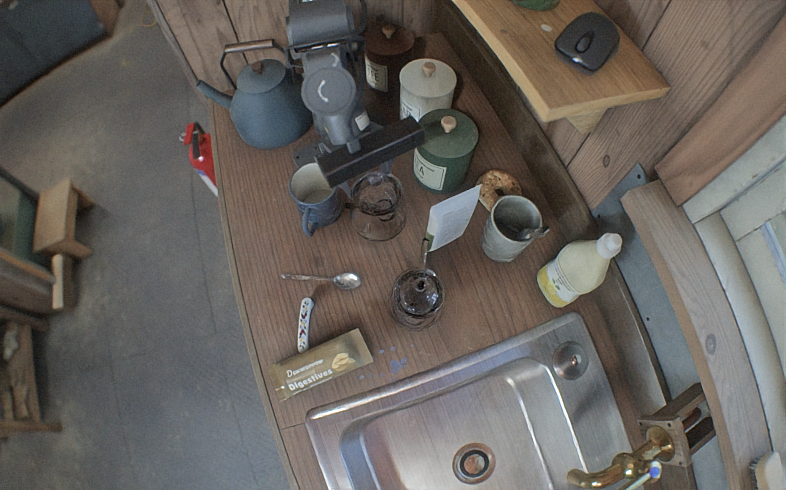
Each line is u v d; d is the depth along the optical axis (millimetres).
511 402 728
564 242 671
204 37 712
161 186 1765
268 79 647
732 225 365
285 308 632
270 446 1336
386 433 710
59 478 1196
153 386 1407
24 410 1123
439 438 705
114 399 1374
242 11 694
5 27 1601
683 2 272
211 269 1602
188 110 1948
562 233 677
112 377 1411
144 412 1362
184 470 1280
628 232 511
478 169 726
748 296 345
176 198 1736
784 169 265
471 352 603
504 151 742
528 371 654
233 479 1279
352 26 409
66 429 1298
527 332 610
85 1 1897
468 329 617
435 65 631
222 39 738
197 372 1437
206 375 1434
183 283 1578
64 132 1959
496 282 645
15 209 1347
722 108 273
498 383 743
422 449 697
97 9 2060
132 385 1403
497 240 588
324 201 600
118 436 1312
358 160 413
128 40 2278
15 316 1238
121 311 1526
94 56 2249
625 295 541
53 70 2255
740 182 293
